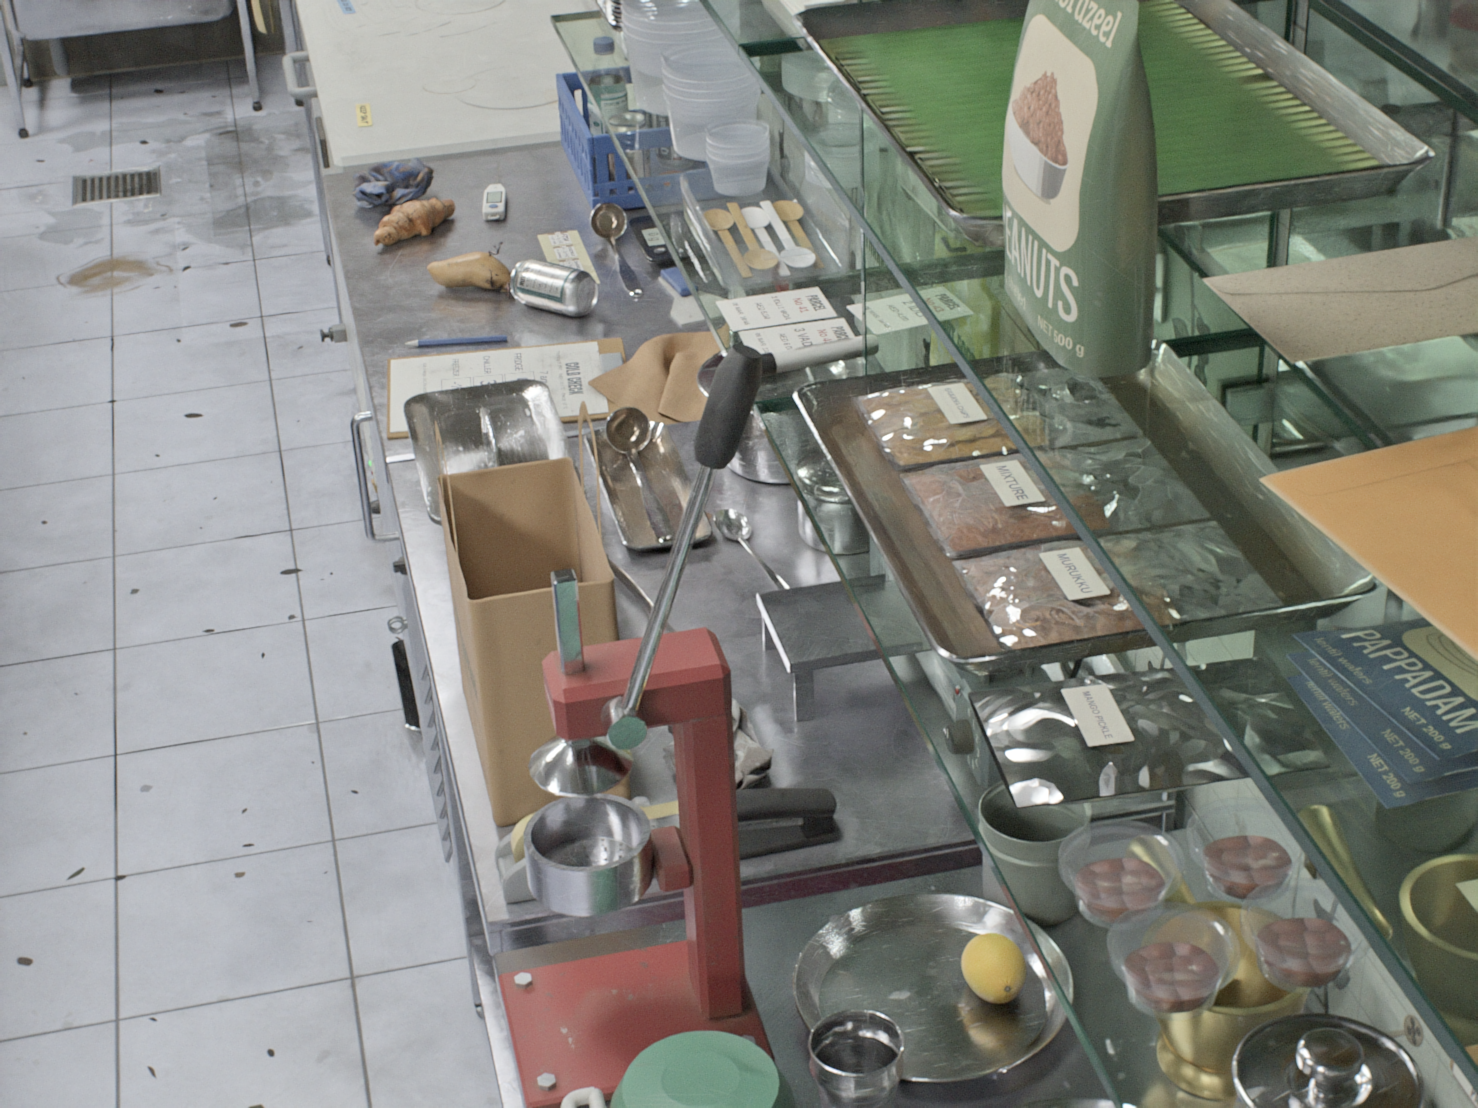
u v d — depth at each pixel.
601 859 1.952
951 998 2.048
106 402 5.045
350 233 3.607
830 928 2.106
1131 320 1.219
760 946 2.121
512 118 4.006
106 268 5.650
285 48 6.854
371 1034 3.317
